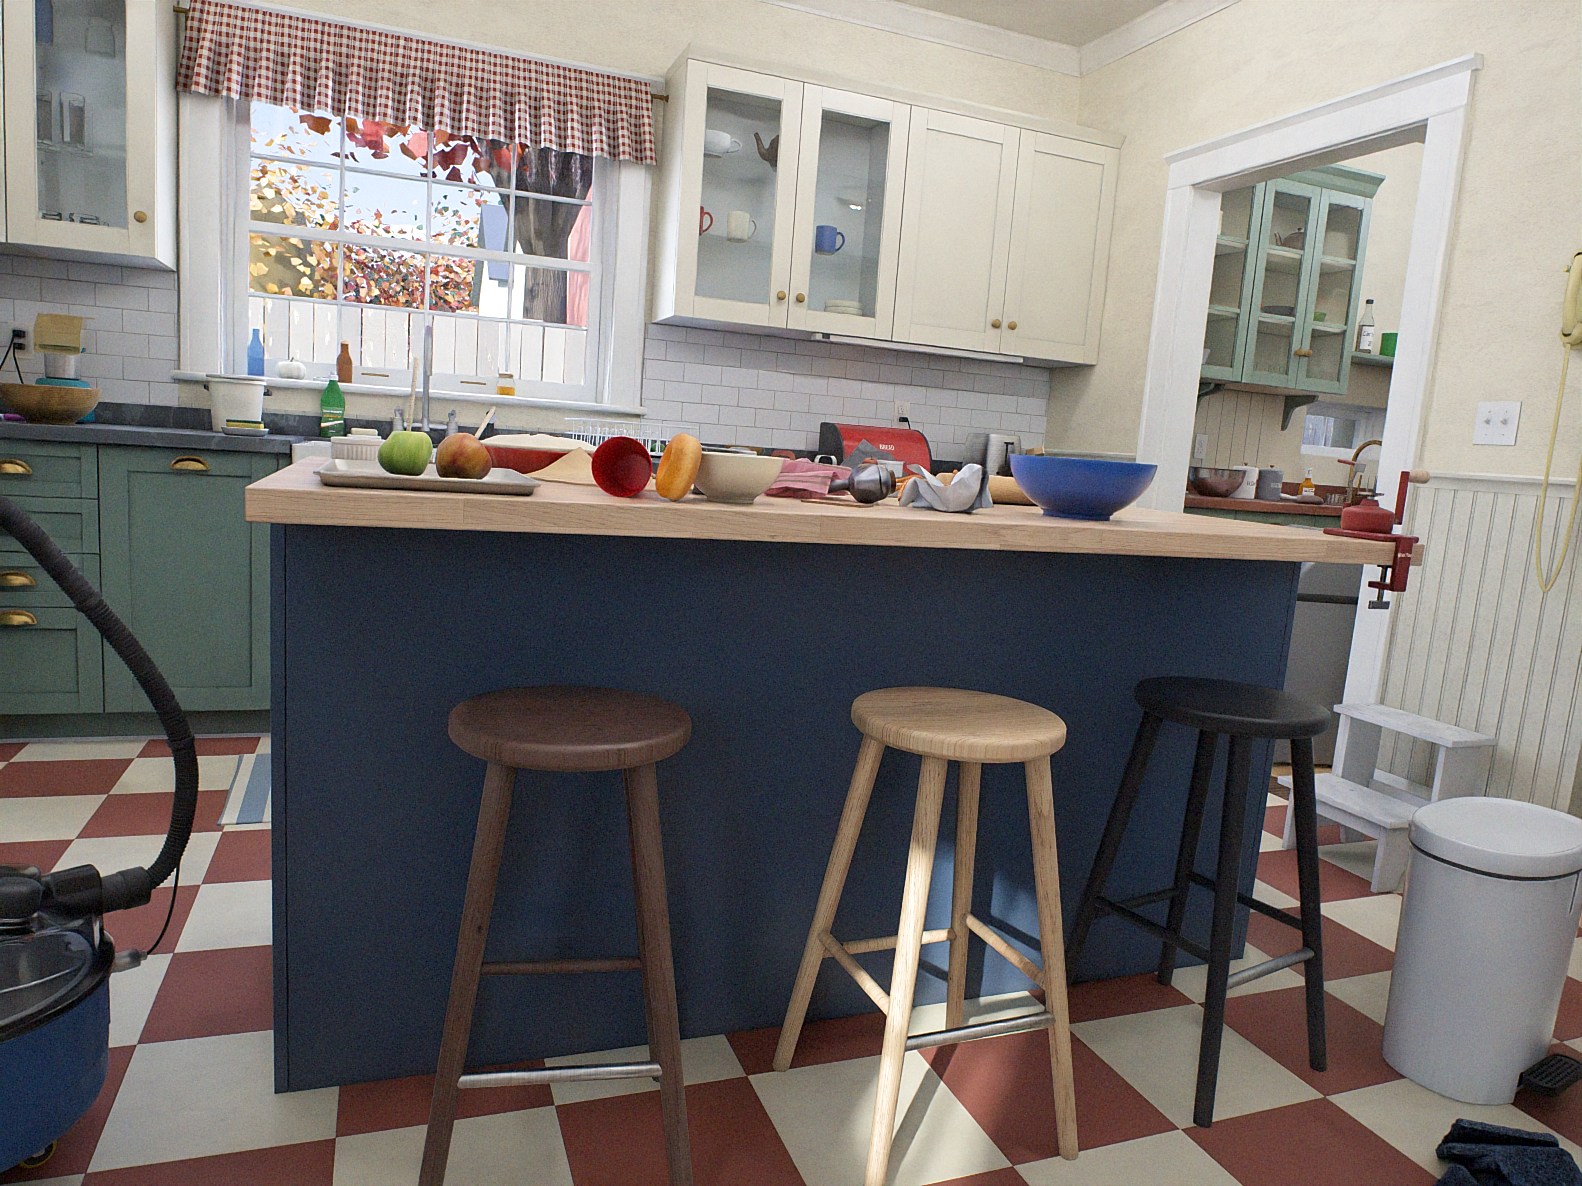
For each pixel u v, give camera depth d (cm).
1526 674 262.5
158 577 297.2
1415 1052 176.3
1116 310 417.2
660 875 129.6
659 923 129.4
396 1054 158.1
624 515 130.6
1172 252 384.5
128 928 197.1
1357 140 311.9
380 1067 157.6
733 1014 177.8
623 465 159.3
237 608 305.9
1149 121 399.7
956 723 145.4
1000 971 196.7
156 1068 156.2
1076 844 198.1
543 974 164.4
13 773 271.9
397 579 147.0
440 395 367.2
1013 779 190.4
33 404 279.2
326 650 145.2
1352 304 470.1
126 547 292.4
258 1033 167.3
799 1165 146.3
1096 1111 163.5
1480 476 273.0
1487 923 165.8
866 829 181.0
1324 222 456.8
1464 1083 171.3
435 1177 124.3
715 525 135.0
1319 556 173.1
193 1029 166.9
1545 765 257.6
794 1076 167.2
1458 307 281.4
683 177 356.5
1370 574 304.3
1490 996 167.6
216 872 224.0
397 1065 158.4
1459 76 279.1
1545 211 259.5
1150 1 381.9
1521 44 265.1
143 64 296.8
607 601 158.3
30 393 277.4
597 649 158.9
